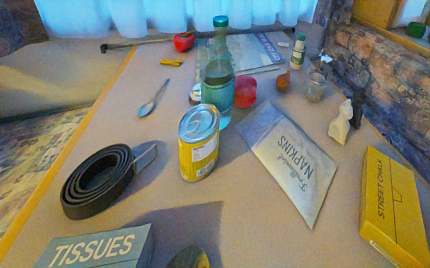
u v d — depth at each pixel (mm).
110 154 299
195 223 257
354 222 280
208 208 274
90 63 647
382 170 320
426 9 978
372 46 827
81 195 248
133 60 580
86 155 319
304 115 460
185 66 584
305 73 631
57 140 539
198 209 271
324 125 439
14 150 500
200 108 334
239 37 814
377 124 735
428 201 318
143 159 324
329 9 884
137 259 192
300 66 638
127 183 284
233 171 324
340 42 1013
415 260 225
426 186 342
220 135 383
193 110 328
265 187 308
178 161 328
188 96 471
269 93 518
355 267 238
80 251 192
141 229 212
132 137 357
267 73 604
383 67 769
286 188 305
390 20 895
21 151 500
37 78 593
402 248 233
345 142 402
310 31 1112
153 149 341
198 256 225
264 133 386
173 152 341
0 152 491
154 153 335
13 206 403
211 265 225
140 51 631
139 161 320
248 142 372
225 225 259
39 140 532
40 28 503
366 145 404
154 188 288
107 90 458
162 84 489
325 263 238
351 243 258
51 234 232
